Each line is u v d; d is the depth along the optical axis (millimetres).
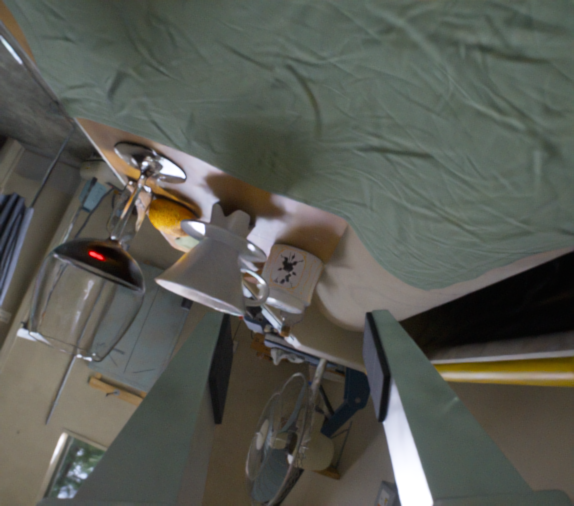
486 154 204
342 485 1649
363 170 321
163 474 84
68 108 397
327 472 1734
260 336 3034
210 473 3281
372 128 268
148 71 294
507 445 691
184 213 576
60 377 3393
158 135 393
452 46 177
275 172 385
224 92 290
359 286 531
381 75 222
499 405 766
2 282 2240
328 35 209
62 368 3411
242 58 249
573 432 549
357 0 182
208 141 370
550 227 226
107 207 3760
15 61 2371
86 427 3312
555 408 605
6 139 3871
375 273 454
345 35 204
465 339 537
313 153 329
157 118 361
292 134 313
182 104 324
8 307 3653
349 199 380
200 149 391
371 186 332
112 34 265
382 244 384
